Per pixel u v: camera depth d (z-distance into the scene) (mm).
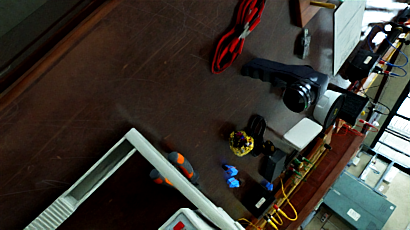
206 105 373
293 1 393
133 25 232
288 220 2987
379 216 3850
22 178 226
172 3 248
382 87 3220
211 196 557
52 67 198
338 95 716
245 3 308
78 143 253
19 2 742
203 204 292
